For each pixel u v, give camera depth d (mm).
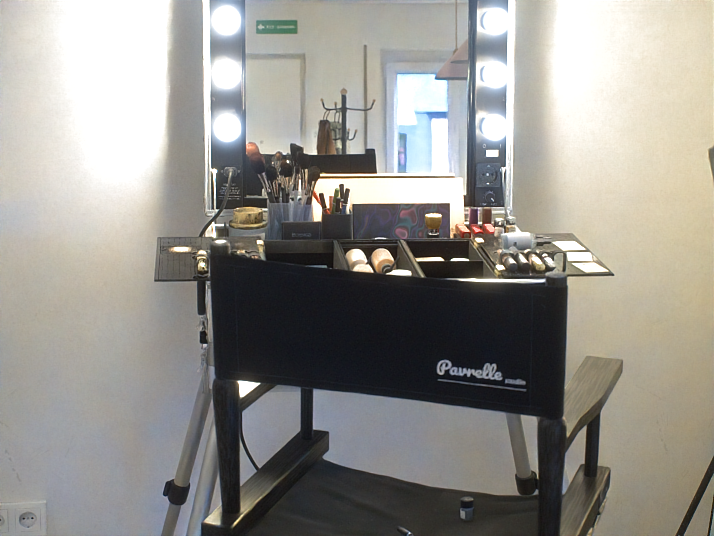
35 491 3562
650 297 3690
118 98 3381
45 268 3444
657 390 3751
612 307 3681
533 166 3567
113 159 3411
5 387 3493
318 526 2572
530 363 2233
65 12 3320
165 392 3555
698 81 3582
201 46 3383
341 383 2334
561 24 3499
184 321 3523
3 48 3317
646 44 3542
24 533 3570
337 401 3627
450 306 2241
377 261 3115
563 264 2989
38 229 3421
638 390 3743
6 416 3509
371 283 2269
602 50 3528
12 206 3400
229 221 3233
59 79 3351
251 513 2501
